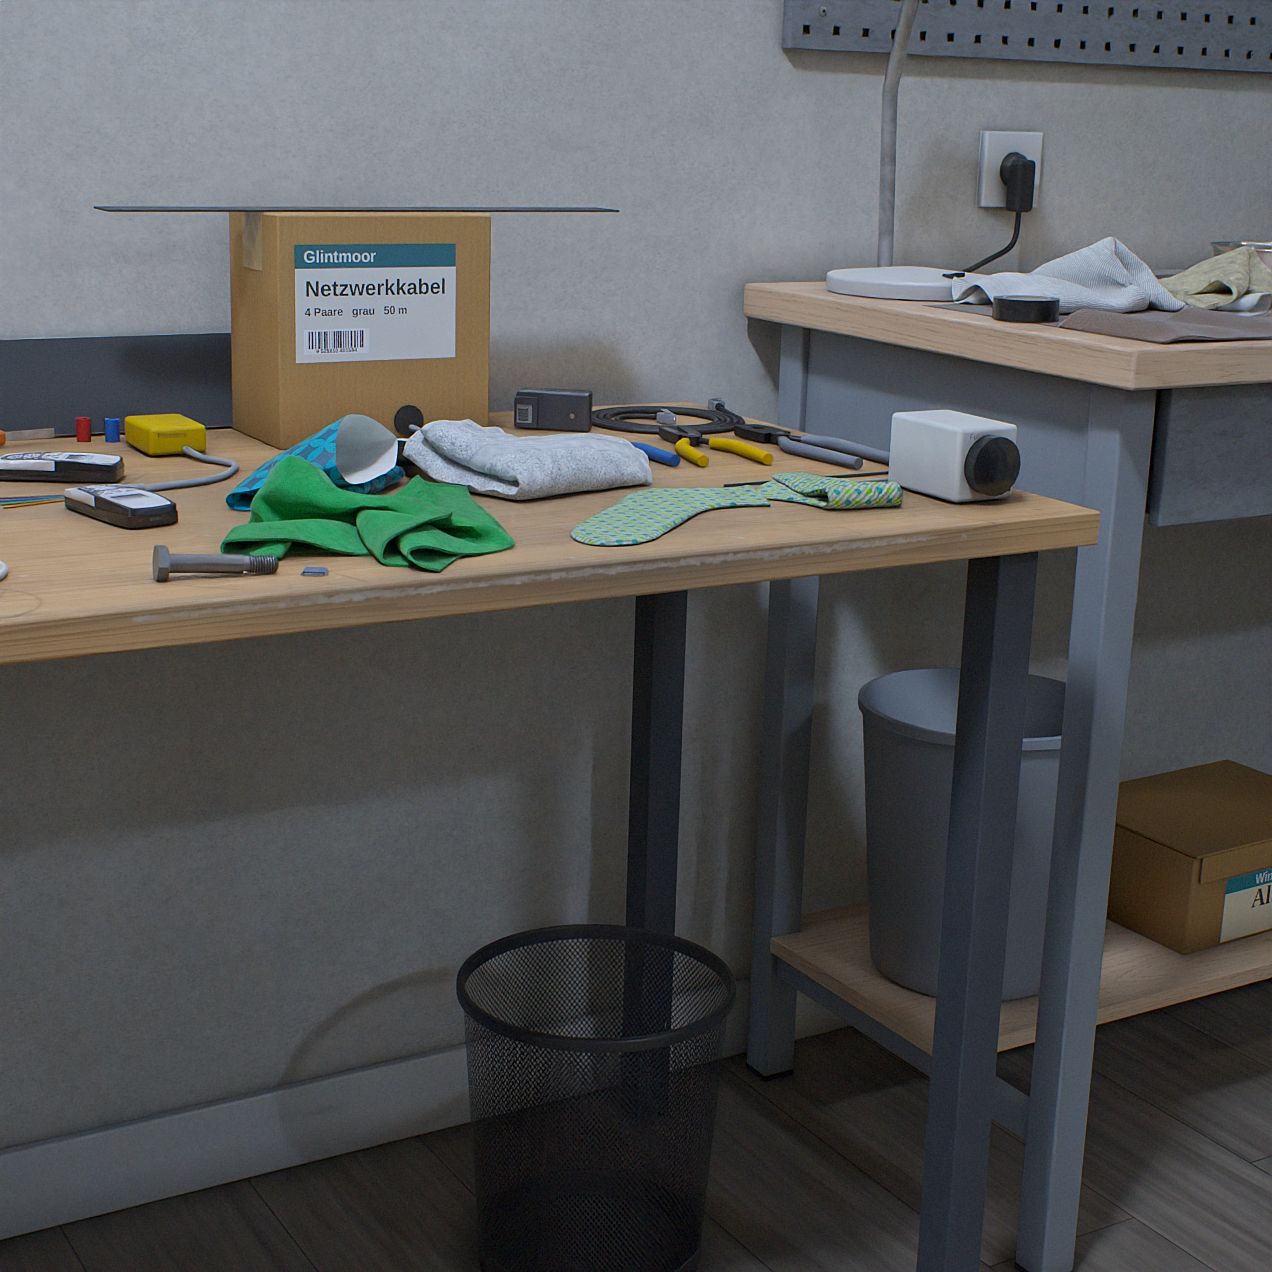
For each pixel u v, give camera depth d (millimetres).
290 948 2053
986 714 1637
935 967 2117
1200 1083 2349
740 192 2119
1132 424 1726
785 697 2201
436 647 2059
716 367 2154
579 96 1997
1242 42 2412
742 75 2087
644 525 1470
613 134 2026
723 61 2072
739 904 2344
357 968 2099
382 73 1887
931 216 2255
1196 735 2681
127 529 1421
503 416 1973
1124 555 1758
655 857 2146
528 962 2209
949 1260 1763
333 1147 2118
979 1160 1753
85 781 1898
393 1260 1939
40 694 1857
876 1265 1958
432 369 1804
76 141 1758
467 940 2161
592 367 2076
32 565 1307
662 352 2115
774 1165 2135
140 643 1219
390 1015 2133
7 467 1569
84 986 1946
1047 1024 1881
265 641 1960
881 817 2123
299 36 1838
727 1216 2035
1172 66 2364
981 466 1591
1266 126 2488
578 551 1401
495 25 1934
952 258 2284
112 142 1774
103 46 1751
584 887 2224
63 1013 1942
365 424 1575
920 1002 2120
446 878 2129
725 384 2165
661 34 2028
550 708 2147
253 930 2026
